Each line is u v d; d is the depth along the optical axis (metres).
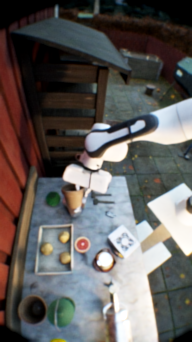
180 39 4.545
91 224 0.842
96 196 0.953
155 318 1.201
